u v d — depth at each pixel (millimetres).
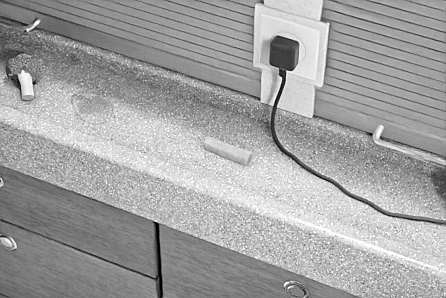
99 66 1554
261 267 1419
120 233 1513
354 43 1333
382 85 1358
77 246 1585
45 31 1569
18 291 1753
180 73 1504
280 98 1439
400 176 1404
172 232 1456
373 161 1423
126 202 1432
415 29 1278
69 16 1531
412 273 1271
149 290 1577
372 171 1410
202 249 1451
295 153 1433
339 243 1294
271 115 1430
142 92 1519
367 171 1410
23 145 1450
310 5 1312
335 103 1414
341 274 1331
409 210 1361
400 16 1275
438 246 1318
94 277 1621
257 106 1465
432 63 1300
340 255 1308
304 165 1408
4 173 1543
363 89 1376
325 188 1387
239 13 1385
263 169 1411
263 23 1358
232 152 1415
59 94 1515
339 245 1296
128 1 1459
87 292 1658
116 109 1493
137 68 1521
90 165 1413
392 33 1297
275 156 1429
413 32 1282
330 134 1437
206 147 1431
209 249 1444
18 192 1559
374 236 1289
